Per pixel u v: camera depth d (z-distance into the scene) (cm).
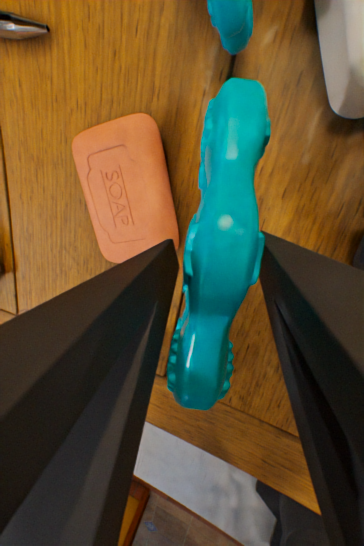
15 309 27.9
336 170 14.5
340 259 15.8
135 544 183.0
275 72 14.0
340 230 15.3
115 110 17.5
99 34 16.4
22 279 25.9
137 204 16.2
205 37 14.6
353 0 9.4
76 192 20.6
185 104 15.9
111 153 15.5
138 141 14.9
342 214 15.0
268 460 22.8
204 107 15.6
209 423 23.8
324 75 13.4
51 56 17.8
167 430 26.0
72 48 17.2
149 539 175.6
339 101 12.3
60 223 22.1
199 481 56.5
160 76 15.9
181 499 60.4
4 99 20.0
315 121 14.1
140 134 14.8
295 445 21.4
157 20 15.1
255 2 13.5
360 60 9.7
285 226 16.2
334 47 11.3
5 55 18.8
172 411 24.9
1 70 19.3
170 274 6.5
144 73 16.2
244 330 19.5
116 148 15.3
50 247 23.4
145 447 59.1
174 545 167.9
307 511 40.6
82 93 17.9
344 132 13.9
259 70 14.2
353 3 9.5
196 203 17.7
